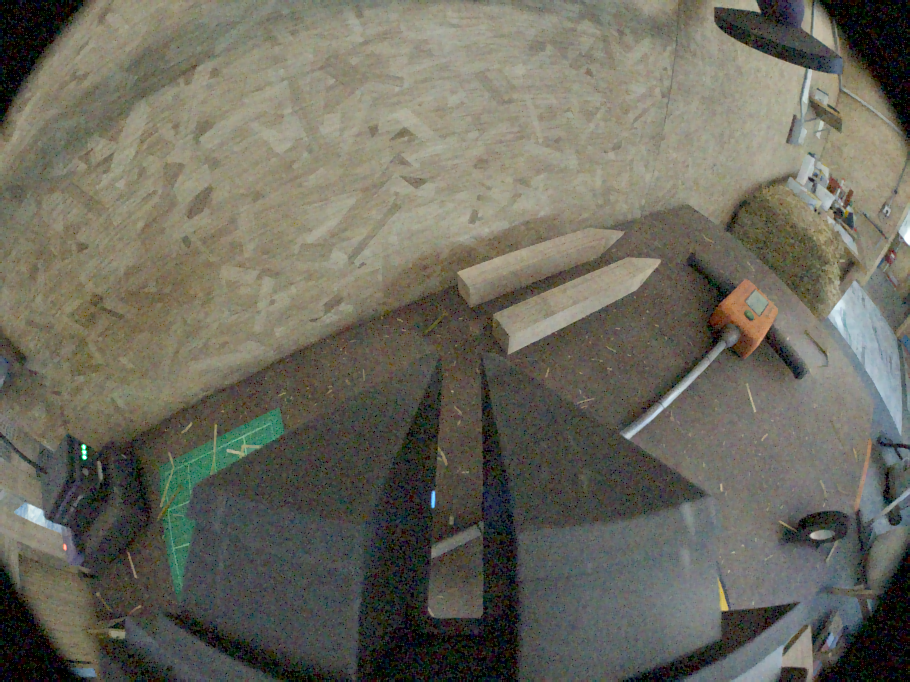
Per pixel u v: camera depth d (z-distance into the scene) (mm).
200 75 112
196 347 276
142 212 155
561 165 334
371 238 303
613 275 295
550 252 323
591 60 226
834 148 981
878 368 751
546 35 193
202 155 160
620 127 316
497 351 329
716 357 291
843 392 206
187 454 271
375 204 277
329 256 294
